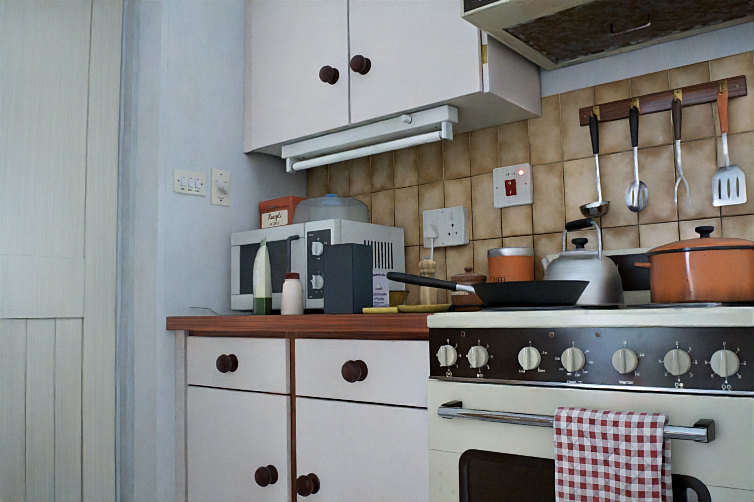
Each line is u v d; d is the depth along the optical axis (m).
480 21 1.553
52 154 1.960
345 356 1.566
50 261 1.925
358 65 1.872
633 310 1.082
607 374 1.108
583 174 1.809
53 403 1.916
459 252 2.051
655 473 0.969
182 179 2.065
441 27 1.746
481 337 1.267
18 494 1.814
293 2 2.125
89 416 1.983
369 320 1.486
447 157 2.099
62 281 1.949
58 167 1.972
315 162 2.088
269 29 2.194
